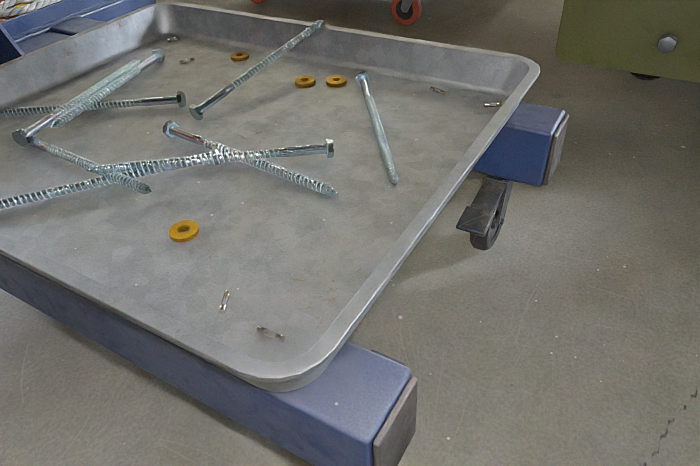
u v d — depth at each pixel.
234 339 0.377
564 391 0.534
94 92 0.664
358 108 0.630
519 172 0.617
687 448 0.483
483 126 0.584
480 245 0.664
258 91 0.679
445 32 1.284
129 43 0.810
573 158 0.847
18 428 0.533
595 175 0.809
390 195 0.497
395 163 0.537
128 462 0.500
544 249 0.691
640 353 0.563
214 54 0.780
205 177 0.535
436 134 0.576
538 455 0.485
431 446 0.497
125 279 0.429
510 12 1.366
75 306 0.444
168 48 0.808
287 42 0.696
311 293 0.407
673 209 0.739
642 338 0.578
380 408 0.333
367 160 0.544
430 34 1.279
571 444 0.492
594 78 1.057
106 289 0.361
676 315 0.599
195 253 0.449
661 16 0.812
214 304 0.403
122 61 0.778
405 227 0.461
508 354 0.571
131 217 0.491
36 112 0.654
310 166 0.541
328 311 0.392
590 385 0.537
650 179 0.795
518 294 0.635
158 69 0.749
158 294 0.414
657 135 0.886
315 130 0.596
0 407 0.553
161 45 0.819
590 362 0.558
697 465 0.471
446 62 0.656
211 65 0.750
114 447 0.513
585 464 0.477
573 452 0.486
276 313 0.393
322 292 0.407
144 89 0.701
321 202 0.494
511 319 0.607
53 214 0.501
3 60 0.789
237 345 0.373
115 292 0.359
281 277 0.422
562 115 0.602
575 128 0.916
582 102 0.985
